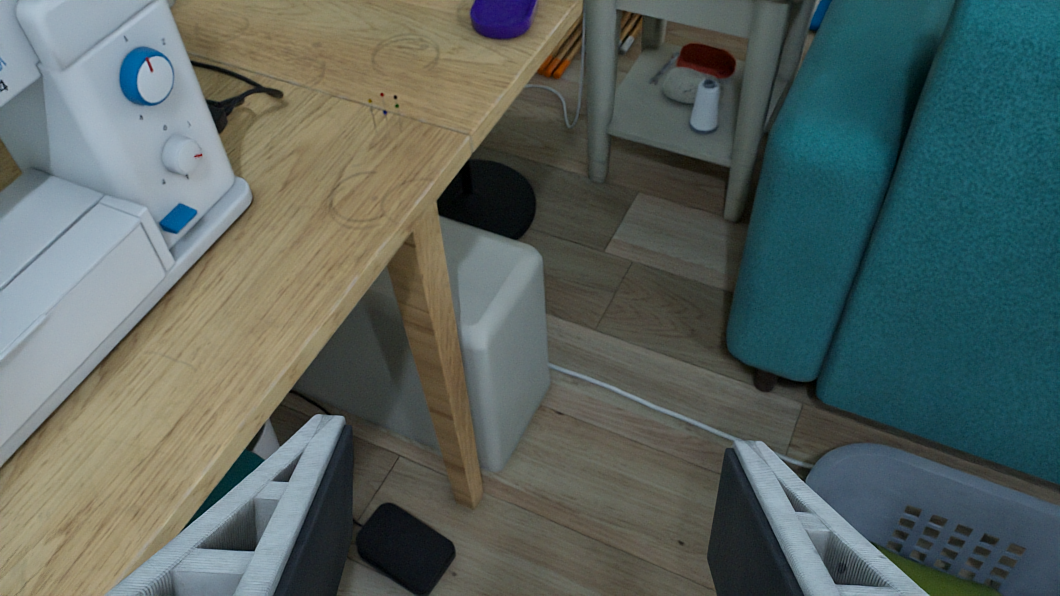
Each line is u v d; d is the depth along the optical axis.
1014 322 1.126
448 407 1.189
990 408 1.258
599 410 1.544
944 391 1.275
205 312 0.753
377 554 1.342
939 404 1.299
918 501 1.241
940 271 1.119
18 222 0.703
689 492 1.437
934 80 0.944
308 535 0.092
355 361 1.413
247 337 0.734
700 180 1.905
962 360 1.214
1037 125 0.923
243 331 0.738
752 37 1.492
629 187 1.901
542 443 1.507
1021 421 1.249
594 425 1.526
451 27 1.012
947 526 1.244
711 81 1.715
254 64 0.981
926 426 1.348
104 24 0.634
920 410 1.328
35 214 0.708
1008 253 1.054
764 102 1.576
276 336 0.733
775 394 1.550
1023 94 0.905
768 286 1.286
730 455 0.115
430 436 1.487
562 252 1.788
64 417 0.690
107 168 0.691
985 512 1.200
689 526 1.399
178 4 1.067
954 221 1.055
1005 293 1.099
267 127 0.909
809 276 1.236
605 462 1.479
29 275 0.665
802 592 0.088
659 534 1.393
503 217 1.825
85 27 0.620
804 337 1.329
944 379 1.257
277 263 0.786
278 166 0.869
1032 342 1.137
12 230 0.697
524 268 1.300
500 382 1.328
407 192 0.838
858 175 1.083
